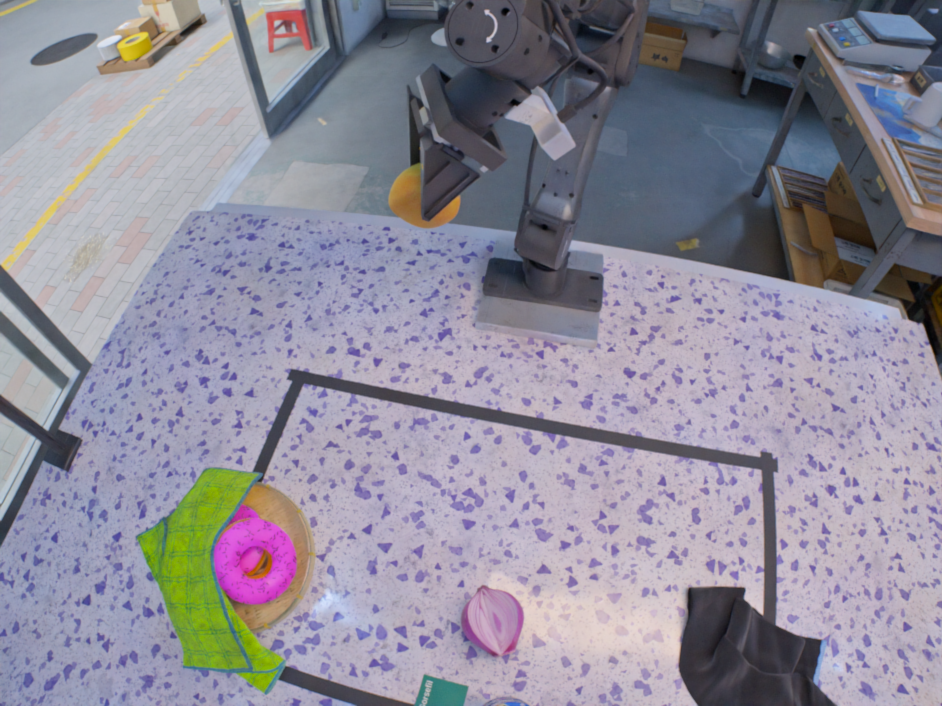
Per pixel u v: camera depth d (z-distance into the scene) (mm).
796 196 1943
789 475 656
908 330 785
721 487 655
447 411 733
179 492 672
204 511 595
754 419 707
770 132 2576
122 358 801
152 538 625
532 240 702
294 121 2672
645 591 588
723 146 2471
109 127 2891
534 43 340
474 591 599
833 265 1632
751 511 633
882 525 600
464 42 336
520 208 2196
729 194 2250
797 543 602
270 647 561
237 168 2452
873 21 1381
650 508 646
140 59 3305
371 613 587
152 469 691
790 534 610
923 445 661
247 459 700
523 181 2297
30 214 2437
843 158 1363
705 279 854
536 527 640
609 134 2506
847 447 672
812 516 620
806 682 494
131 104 3043
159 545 605
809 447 677
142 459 699
